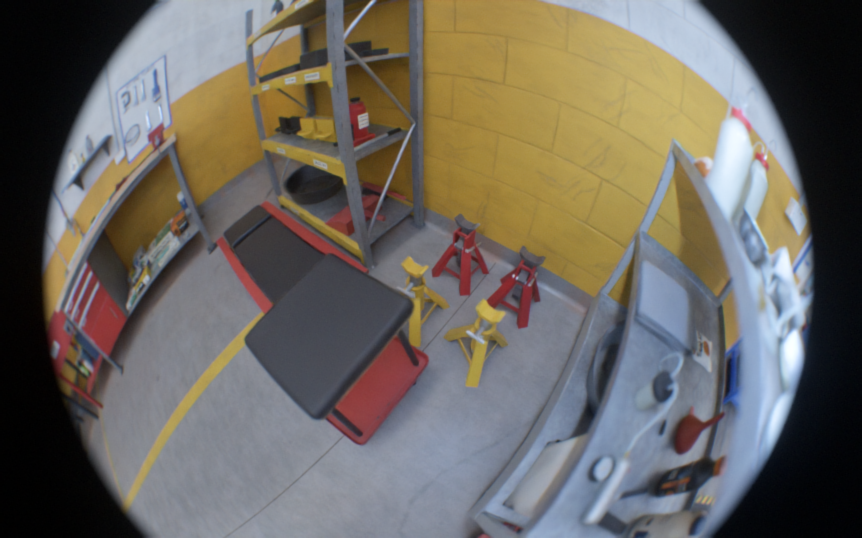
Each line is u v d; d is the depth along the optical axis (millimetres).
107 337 478
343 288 638
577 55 455
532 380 906
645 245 612
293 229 1277
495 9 467
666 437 263
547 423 587
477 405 858
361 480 670
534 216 995
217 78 1019
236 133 1569
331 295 625
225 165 1651
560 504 244
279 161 2085
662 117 390
